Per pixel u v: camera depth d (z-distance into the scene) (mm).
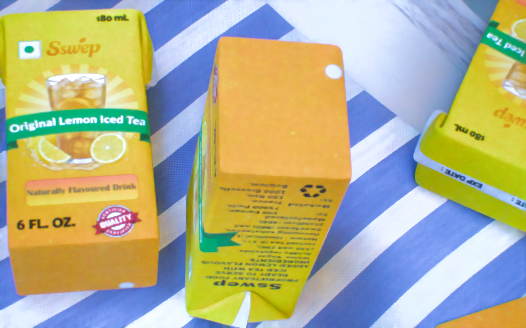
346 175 347
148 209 405
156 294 433
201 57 492
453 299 444
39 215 399
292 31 505
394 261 450
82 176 409
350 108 486
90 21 446
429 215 463
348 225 457
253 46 367
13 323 421
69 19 445
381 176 470
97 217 401
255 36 501
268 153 346
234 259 390
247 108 354
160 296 433
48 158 412
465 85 448
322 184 348
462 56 509
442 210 464
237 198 354
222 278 403
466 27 518
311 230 374
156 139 469
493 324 325
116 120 423
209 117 378
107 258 408
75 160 412
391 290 444
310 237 378
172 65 489
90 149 415
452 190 459
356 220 458
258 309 419
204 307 424
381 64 502
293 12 512
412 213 462
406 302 441
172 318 429
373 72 499
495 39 462
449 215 464
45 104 424
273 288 411
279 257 390
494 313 326
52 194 404
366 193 465
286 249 385
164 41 495
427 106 493
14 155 411
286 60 366
